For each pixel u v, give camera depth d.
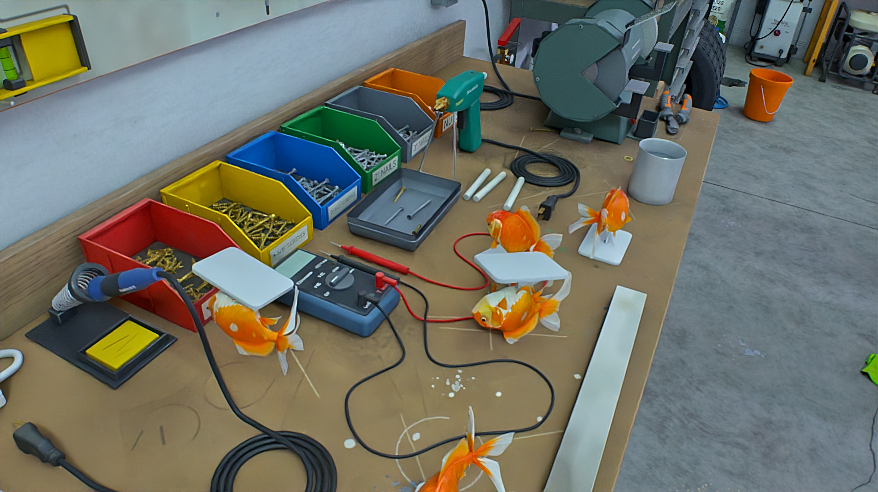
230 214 0.826
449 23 1.485
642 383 0.645
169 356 0.634
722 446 1.675
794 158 3.328
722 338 2.051
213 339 0.659
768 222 2.721
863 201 2.959
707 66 2.979
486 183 0.988
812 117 3.895
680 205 0.969
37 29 0.572
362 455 0.551
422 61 1.341
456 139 1.120
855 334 2.106
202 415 0.575
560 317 0.726
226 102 0.884
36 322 0.661
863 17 4.271
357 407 0.596
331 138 1.049
